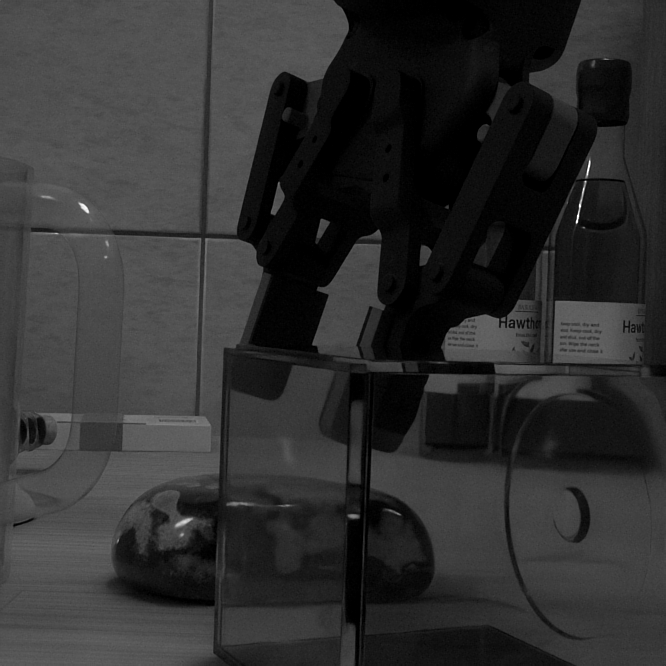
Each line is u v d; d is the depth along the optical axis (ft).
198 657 0.999
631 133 2.775
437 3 1.142
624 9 2.771
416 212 1.133
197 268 2.771
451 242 1.070
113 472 2.064
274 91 1.382
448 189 1.177
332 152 1.256
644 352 2.574
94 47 2.762
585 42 2.771
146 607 1.157
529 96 1.039
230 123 2.766
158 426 2.369
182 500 1.188
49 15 2.759
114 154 2.765
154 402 2.774
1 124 2.762
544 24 1.156
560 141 1.061
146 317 2.771
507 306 1.100
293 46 2.765
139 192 2.767
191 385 2.775
